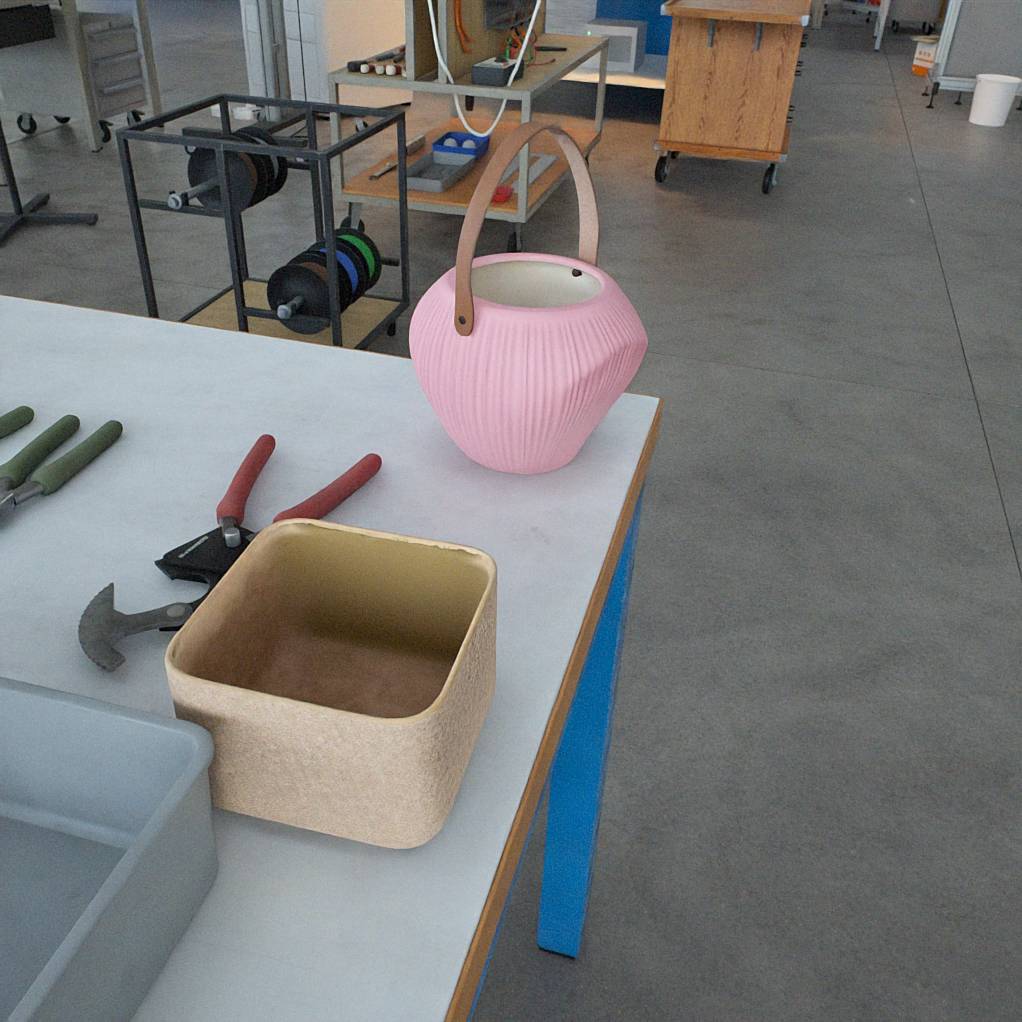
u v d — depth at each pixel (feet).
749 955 4.467
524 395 2.309
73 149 15.951
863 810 5.185
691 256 12.539
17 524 2.338
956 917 4.665
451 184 12.384
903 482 8.021
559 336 2.285
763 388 9.395
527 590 2.193
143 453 2.632
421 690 1.885
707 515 7.510
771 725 5.681
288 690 1.870
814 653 6.220
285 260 11.906
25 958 1.413
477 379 2.350
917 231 13.775
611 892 4.718
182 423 2.777
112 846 1.578
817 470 8.135
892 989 4.351
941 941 4.557
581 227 2.588
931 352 10.252
